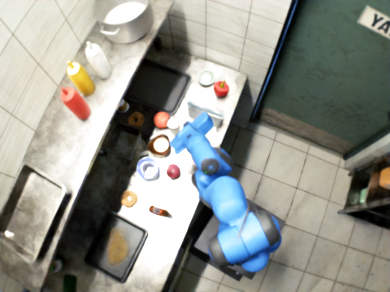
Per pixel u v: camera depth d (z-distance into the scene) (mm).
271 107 2291
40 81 1064
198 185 1195
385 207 1905
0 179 1009
